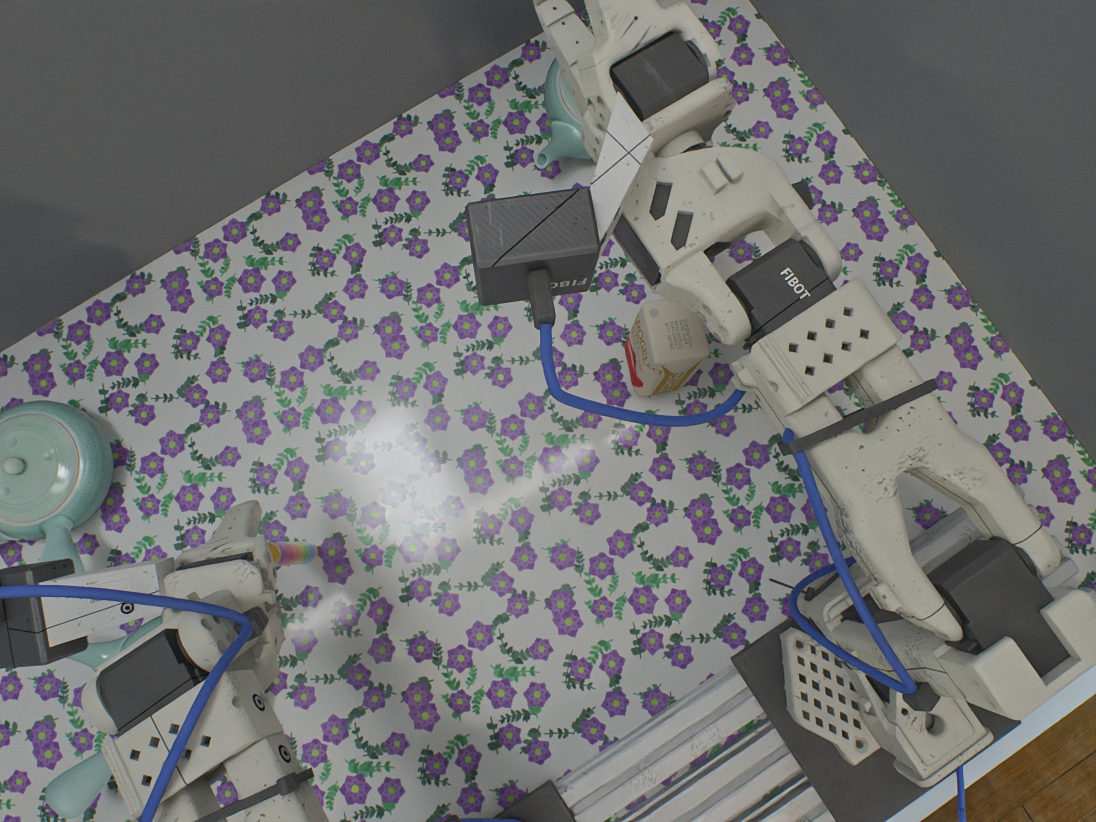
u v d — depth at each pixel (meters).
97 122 0.444
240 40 0.452
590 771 0.509
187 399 0.576
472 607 0.553
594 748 0.538
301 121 0.548
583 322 0.584
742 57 0.617
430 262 0.592
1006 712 0.269
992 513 0.288
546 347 0.264
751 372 0.298
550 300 0.262
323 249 0.594
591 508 0.563
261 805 0.280
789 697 0.499
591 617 0.552
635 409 0.574
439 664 0.547
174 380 0.578
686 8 0.284
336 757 0.538
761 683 0.510
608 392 0.576
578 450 0.570
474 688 0.545
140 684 0.290
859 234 0.595
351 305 0.587
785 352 0.285
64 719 0.542
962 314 0.585
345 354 0.581
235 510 0.433
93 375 0.579
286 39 0.472
